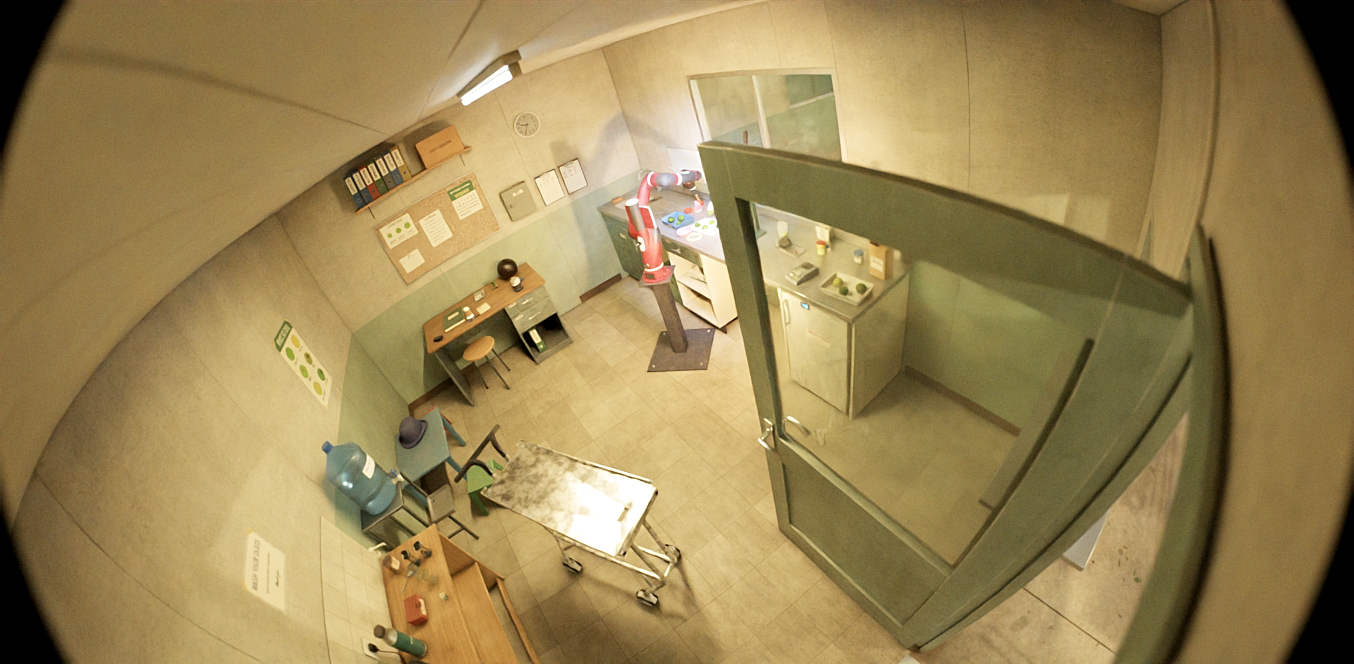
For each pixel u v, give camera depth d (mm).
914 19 1383
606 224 4405
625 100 3825
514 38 778
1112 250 331
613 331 4094
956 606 960
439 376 4029
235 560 782
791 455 1501
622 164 4253
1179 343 279
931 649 1429
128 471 454
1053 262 401
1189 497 106
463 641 1361
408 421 2866
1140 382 327
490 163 3508
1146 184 884
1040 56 1020
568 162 3905
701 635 1844
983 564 778
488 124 3339
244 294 1668
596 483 1697
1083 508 507
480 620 1820
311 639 896
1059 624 1195
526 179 3768
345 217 2922
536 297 3701
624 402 3322
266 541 1010
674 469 2725
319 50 224
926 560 1012
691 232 3259
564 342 4081
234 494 968
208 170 272
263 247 2111
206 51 93
